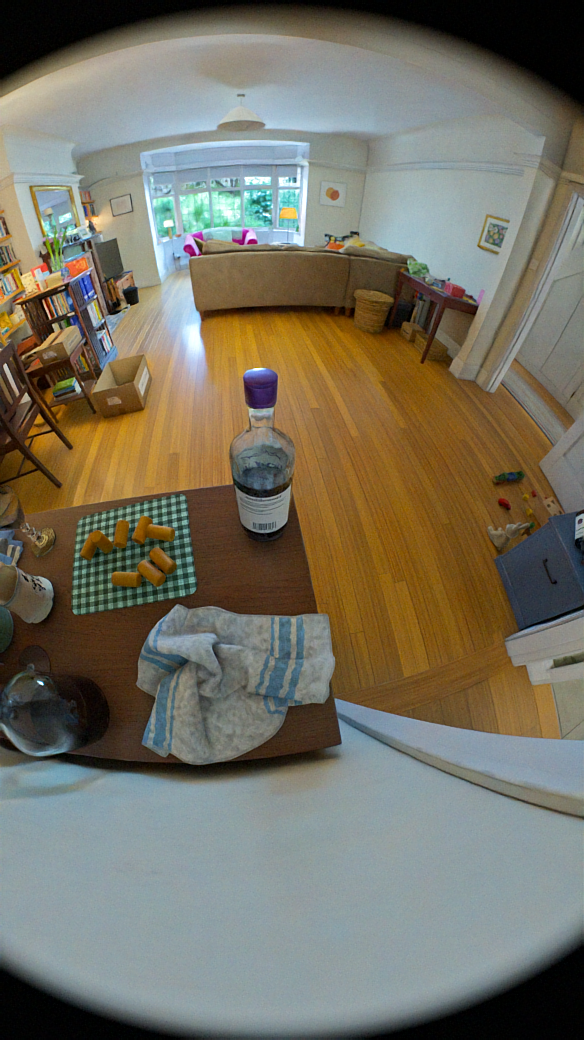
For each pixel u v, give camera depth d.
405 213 2.165
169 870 0.092
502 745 0.159
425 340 2.456
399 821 0.127
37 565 0.428
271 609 0.409
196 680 0.321
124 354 2.338
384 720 0.404
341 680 1.026
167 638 0.359
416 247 2.309
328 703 0.341
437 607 1.171
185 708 0.302
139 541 0.442
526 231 0.919
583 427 1.204
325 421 1.771
